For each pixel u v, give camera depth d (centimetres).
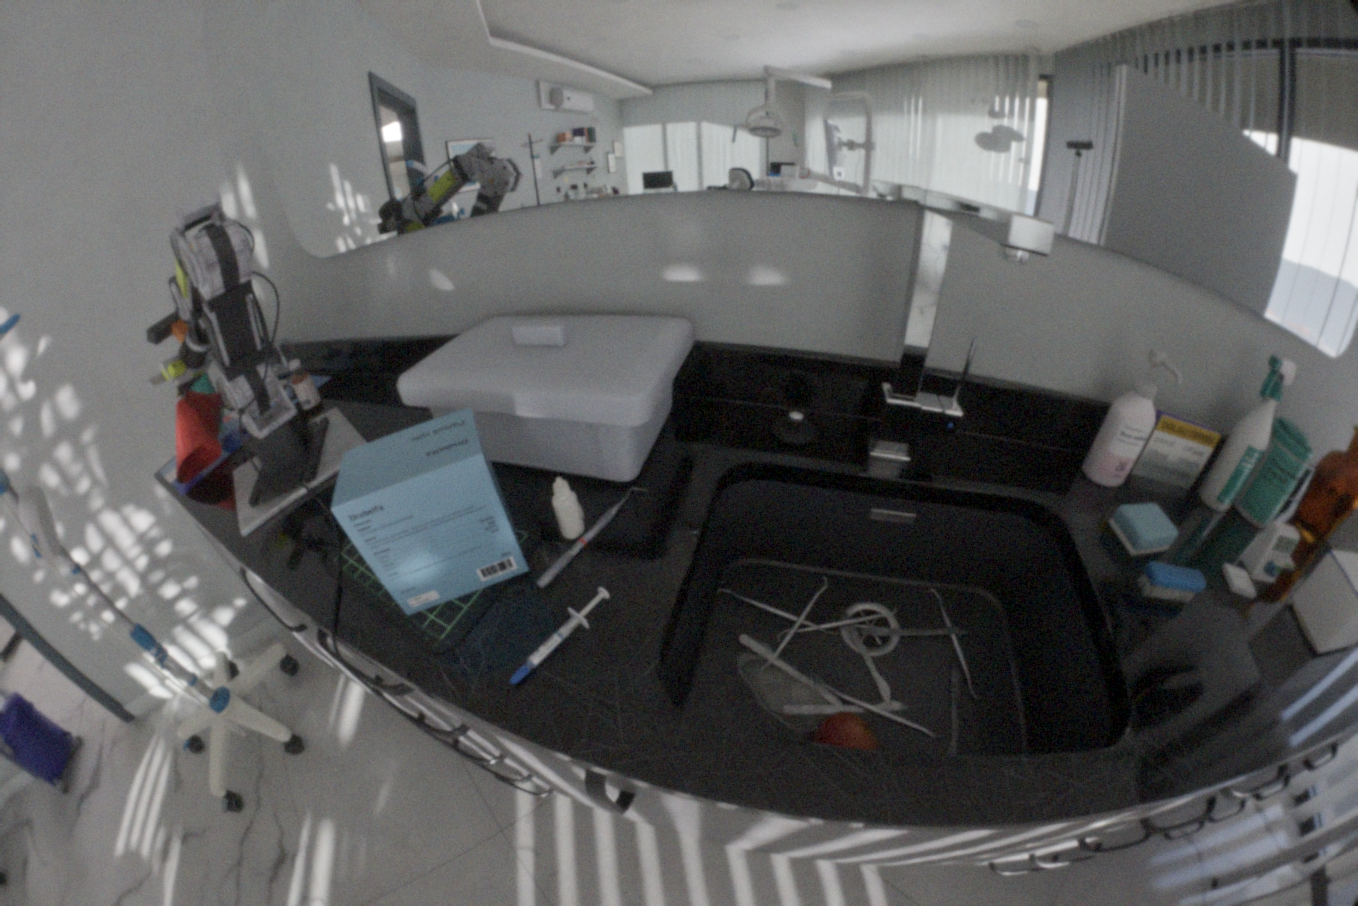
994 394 48.3
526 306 65.3
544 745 26.4
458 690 29.6
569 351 47.6
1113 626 26.4
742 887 67.6
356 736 95.0
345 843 68.3
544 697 29.5
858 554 54.5
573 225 55.0
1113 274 34.2
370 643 32.6
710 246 51.9
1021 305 42.2
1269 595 19.4
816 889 64.7
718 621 52.7
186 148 50.2
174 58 33.5
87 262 40.5
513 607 36.3
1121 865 40.5
